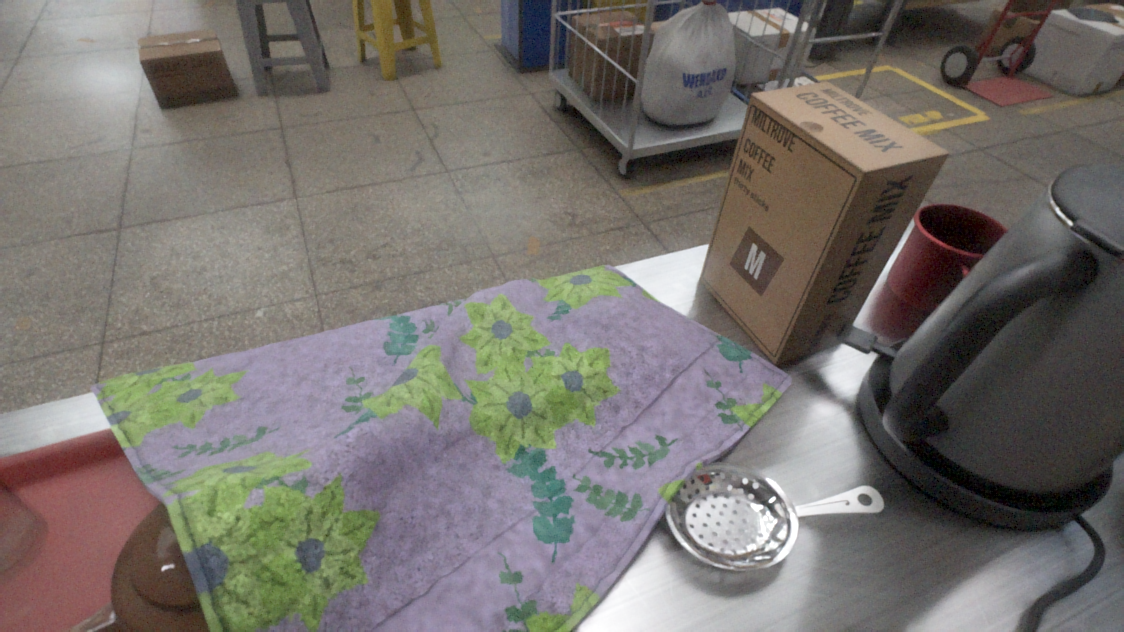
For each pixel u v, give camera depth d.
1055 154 2.767
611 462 0.462
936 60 3.546
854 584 0.407
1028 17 3.406
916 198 0.449
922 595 0.403
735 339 0.568
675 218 2.286
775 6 3.385
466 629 0.351
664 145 2.368
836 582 0.407
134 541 0.308
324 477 0.333
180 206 2.221
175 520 0.287
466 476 0.426
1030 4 3.382
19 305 1.826
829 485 0.460
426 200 2.309
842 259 0.467
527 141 2.668
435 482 0.405
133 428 0.438
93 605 0.376
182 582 0.290
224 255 2.030
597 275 0.607
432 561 0.373
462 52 3.363
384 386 0.474
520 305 0.546
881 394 0.508
